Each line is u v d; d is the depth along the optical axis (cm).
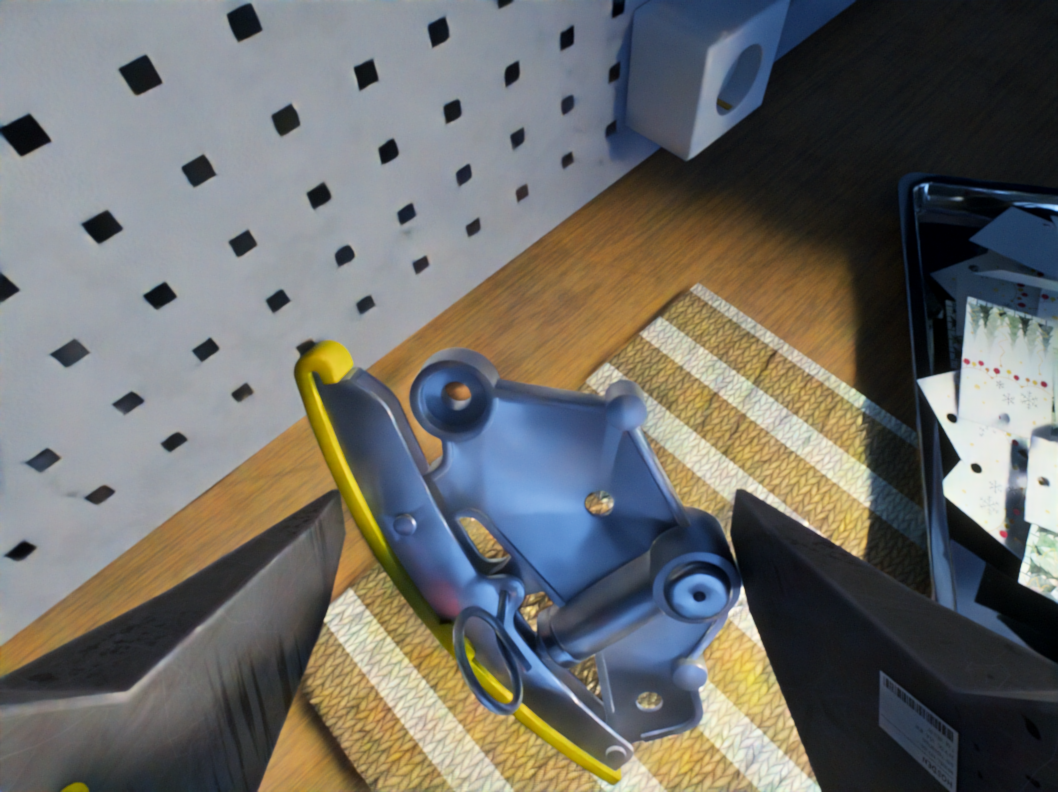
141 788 7.2
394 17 25.8
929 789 7.3
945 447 35.9
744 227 45.4
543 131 36.6
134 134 21.8
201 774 8.3
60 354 29.0
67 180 21.2
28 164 20.1
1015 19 55.6
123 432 29.0
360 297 34.5
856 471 35.6
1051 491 32.6
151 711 7.3
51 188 21.0
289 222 28.4
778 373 38.9
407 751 29.9
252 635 9.2
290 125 30.0
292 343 33.1
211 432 32.9
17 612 31.2
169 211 24.3
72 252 22.7
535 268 44.5
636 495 12.2
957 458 35.5
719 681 30.7
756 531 11.1
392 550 12.7
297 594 10.5
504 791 29.0
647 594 12.3
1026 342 36.8
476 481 12.3
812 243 44.4
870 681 8.2
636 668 13.7
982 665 7.3
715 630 13.2
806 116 50.8
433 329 42.4
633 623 12.6
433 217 34.6
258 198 26.6
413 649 32.1
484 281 44.2
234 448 34.9
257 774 9.6
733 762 29.1
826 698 9.3
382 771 29.6
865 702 8.4
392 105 28.4
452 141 32.2
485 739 30.0
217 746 8.6
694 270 43.7
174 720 7.7
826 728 9.3
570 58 34.5
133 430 29.4
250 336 30.8
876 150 48.5
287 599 10.2
